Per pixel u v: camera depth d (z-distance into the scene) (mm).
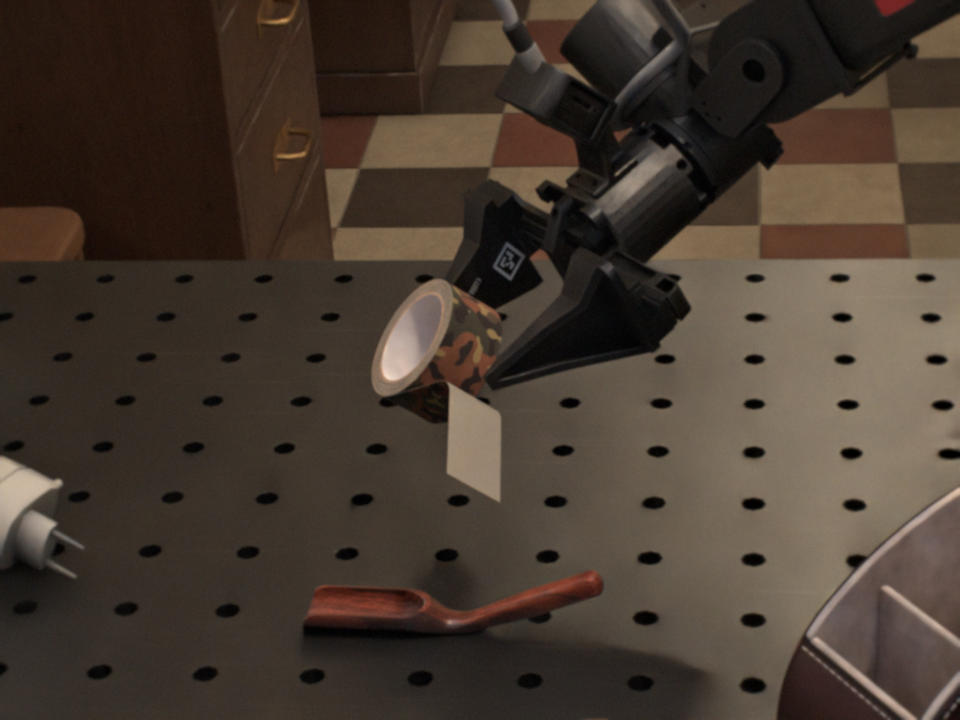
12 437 1262
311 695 1040
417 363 1137
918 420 1221
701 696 1023
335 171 3318
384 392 1103
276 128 2441
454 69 3640
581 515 1159
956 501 927
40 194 2281
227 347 1339
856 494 1161
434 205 3196
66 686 1058
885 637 932
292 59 2526
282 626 1089
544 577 1112
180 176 2254
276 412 1269
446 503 1176
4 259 2082
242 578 1127
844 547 1120
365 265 1424
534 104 1073
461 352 1085
